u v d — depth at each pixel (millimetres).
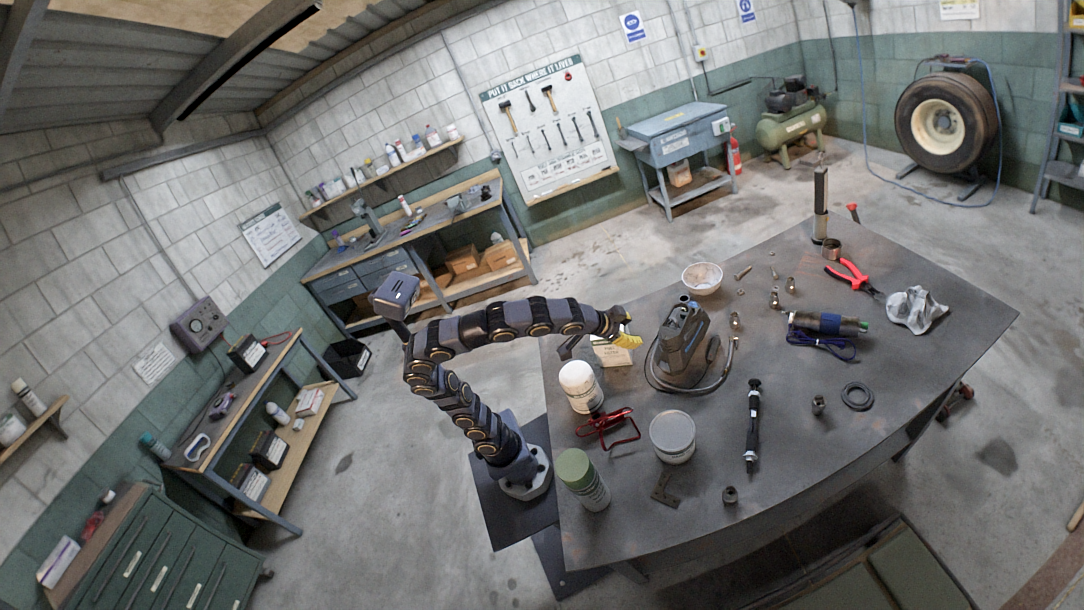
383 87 2810
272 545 1128
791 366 577
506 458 662
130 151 1430
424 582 908
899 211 1490
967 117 1033
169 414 1176
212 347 1658
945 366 340
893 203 1574
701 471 488
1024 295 576
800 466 394
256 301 2190
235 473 1240
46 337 695
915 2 1283
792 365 578
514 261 2936
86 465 626
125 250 1279
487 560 960
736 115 2959
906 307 474
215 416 1237
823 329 575
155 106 1580
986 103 909
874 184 1829
